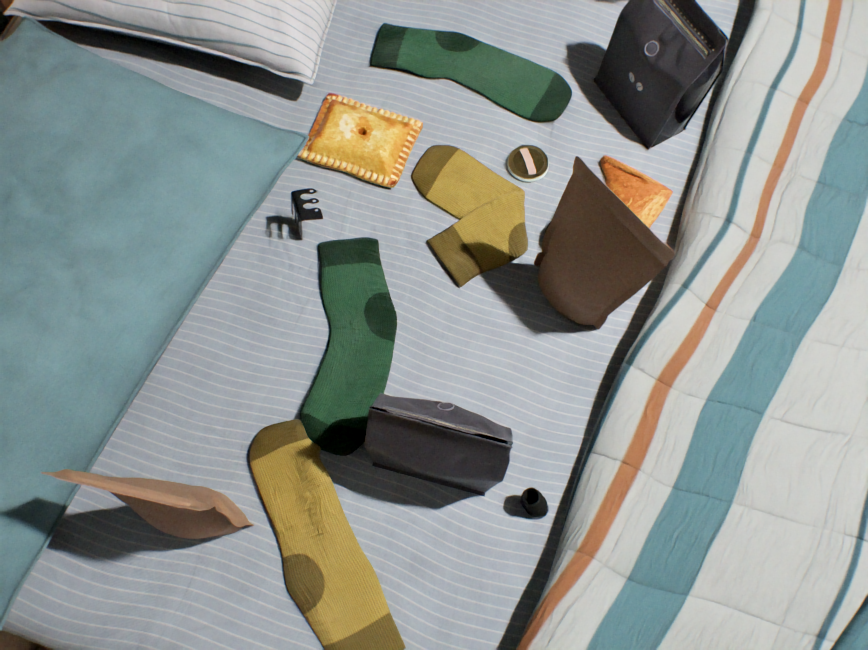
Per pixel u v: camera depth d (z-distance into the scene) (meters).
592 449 0.723
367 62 0.919
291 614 0.687
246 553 0.706
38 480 0.642
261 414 0.755
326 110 0.873
